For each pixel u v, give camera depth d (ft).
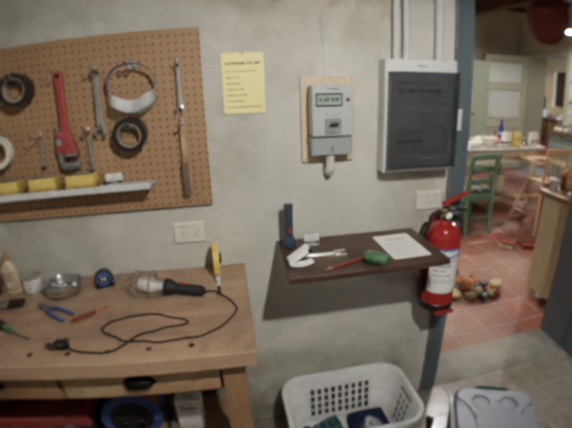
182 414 4.706
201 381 3.533
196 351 3.296
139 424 4.381
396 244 4.722
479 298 8.880
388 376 5.797
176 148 4.330
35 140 4.009
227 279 4.560
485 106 19.929
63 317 3.770
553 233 7.877
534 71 20.674
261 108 4.406
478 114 20.014
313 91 4.193
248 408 3.692
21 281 4.512
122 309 3.945
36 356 3.139
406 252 4.490
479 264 10.691
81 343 3.364
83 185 4.009
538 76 20.818
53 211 4.298
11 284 4.154
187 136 4.309
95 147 4.163
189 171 4.369
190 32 3.957
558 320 7.039
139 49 3.920
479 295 8.864
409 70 4.352
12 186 3.871
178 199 4.520
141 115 4.147
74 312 3.868
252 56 4.204
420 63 4.346
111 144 4.186
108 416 4.281
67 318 3.755
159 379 3.452
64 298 4.141
